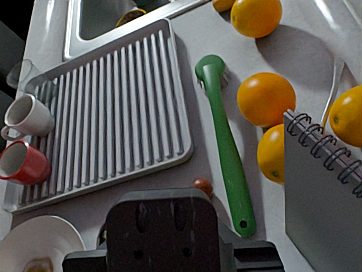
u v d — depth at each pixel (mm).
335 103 315
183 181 405
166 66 496
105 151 476
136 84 517
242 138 399
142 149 451
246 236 339
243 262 201
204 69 429
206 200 134
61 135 537
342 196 156
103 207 438
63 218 458
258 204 353
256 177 368
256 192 360
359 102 292
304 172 183
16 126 490
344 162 140
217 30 505
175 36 540
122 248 133
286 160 199
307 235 255
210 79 413
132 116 489
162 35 536
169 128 449
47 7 785
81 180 472
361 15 397
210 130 424
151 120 458
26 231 455
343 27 413
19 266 444
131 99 507
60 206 471
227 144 374
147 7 881
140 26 585
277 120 350
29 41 743
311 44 421
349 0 420
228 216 361
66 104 556
